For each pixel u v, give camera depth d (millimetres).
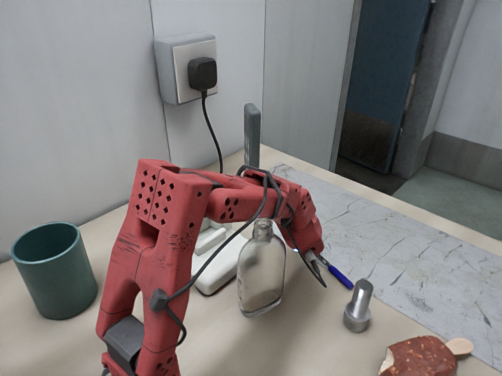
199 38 566
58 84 481
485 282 483
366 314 415
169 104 630
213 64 572
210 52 586
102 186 591
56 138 506
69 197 554
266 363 384
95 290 452
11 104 448
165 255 216
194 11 596
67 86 490
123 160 603
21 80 447
